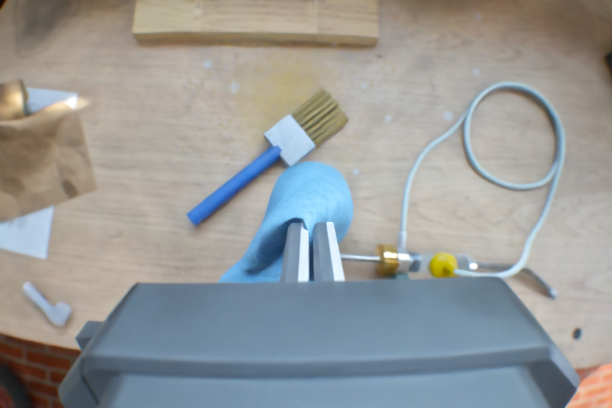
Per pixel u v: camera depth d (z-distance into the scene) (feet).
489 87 1.258
